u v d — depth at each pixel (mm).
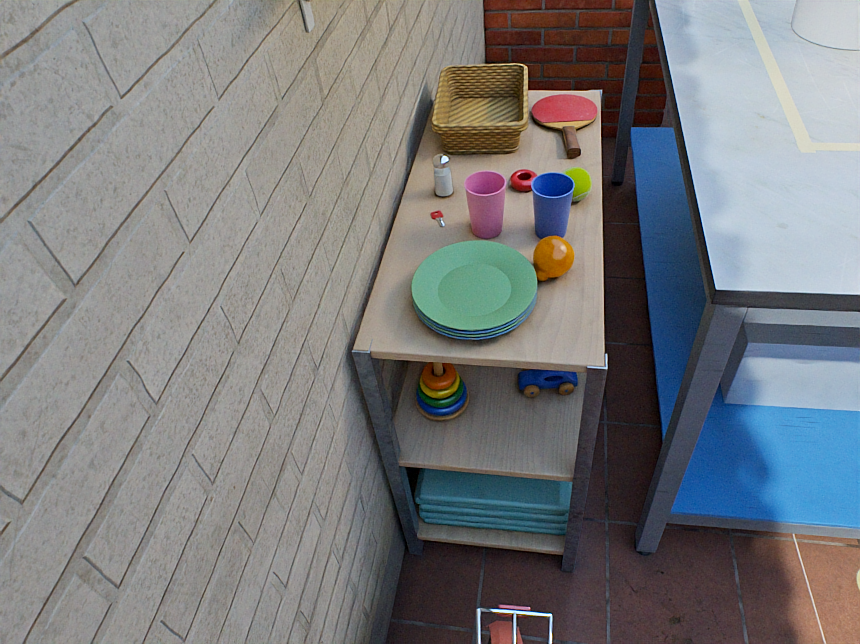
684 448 1208
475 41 2333
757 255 936
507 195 1291
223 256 651
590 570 1548
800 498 1388
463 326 1008
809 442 1478
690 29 1450
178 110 561
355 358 1049
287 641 880
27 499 421
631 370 1948
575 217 1230
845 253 927
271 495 800
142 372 532
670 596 1494
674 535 1592
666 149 2318
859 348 1373
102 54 466
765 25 1438
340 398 1044
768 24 1441
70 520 461
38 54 410
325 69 897
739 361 1458
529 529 1504
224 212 648
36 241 416
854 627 1422
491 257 1123
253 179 705
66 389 450
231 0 638
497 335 1014
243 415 714
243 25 664
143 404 536
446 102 1491
